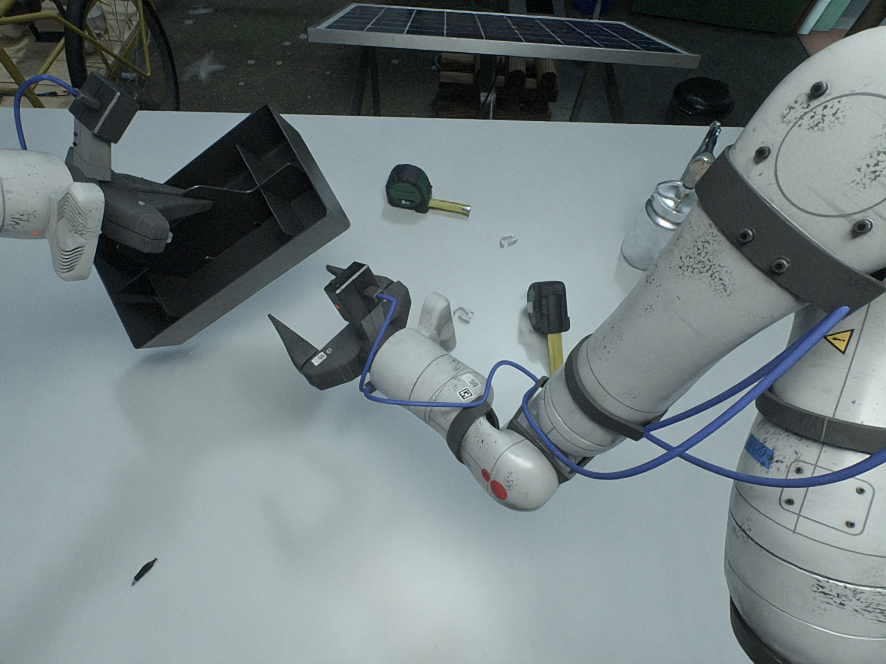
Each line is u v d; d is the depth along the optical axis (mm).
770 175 204
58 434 773
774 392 280
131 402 804
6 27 1816
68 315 879
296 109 2288
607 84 1670
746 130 214
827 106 184
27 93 1445
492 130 1175
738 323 236
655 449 804
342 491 750
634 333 286
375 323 490
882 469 231
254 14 2661
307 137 1135
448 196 1062
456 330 898
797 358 213
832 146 185
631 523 745
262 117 627
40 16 1342
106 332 865
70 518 714
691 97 2198
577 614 682
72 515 716
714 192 226
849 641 243
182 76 2373
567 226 1035
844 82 180
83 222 404
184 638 648
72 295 900
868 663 246
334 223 622
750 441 283
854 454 237
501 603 685
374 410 816
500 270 970
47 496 728
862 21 1689
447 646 657
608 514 750
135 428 784
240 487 746
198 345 861
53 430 776
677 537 738
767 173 205
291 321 893
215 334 873
